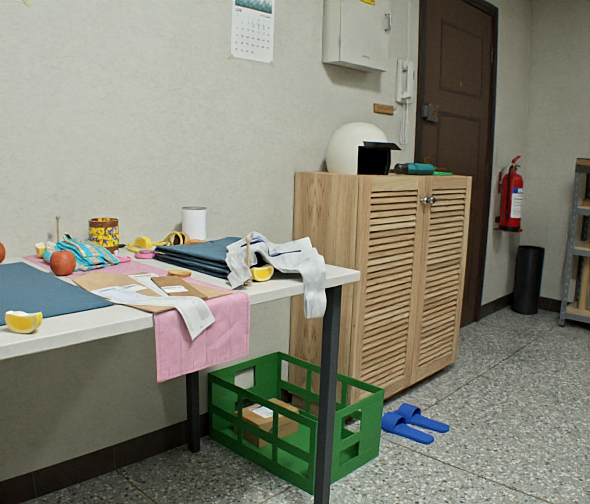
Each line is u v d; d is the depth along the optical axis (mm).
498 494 1764
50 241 1592
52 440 1672
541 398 2529
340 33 2225
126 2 1640
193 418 1989
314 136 2348
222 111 1982
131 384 1868
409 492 1793
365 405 1912
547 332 3553
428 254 2496
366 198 2084
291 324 2389
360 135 2146
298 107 2254
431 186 2414
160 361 1045
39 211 1554
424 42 2829
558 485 1796
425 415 2373
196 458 1978
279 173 2232
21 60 1440
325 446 1538
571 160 3835
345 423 2295
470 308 3696
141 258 1541
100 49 1608
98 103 1636
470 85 3285
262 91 2103
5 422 1551
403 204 2285
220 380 2041
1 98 1419
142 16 1689
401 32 2697
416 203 2353
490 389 2646
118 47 1650
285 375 2434
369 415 1942
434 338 2658
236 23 1961
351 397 2206
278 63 2140
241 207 2115
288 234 2320
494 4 3414
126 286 1205
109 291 1162
